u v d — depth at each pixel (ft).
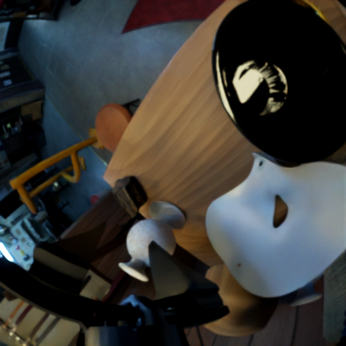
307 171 0.234
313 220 0.232
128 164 0.755
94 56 3.150
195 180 0.632
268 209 0.404
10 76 3.463
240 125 0.170
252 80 0.319
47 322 1.125
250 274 0.338
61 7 1.924
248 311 0.306
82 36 2.792
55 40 3.077
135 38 2.528
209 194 0.640
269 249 0.344
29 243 10.013
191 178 0.635
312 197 0.238
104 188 6.490
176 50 2.452
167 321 0.196
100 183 6.423
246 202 0.513
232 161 0.515
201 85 0.418
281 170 0.334
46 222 12.918
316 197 0.224
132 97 3.524
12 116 7.198
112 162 0.804
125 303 0.198
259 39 0.171
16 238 8.877
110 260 3.293
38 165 2.881
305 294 0.205
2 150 6.140
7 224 8.162
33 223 11.626
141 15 2.061
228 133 0.468
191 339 0.635
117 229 3.985
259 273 0.315
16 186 2.254
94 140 4.680
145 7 1.882
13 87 3.399
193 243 0.906
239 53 0.246
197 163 0.584
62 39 2.996
